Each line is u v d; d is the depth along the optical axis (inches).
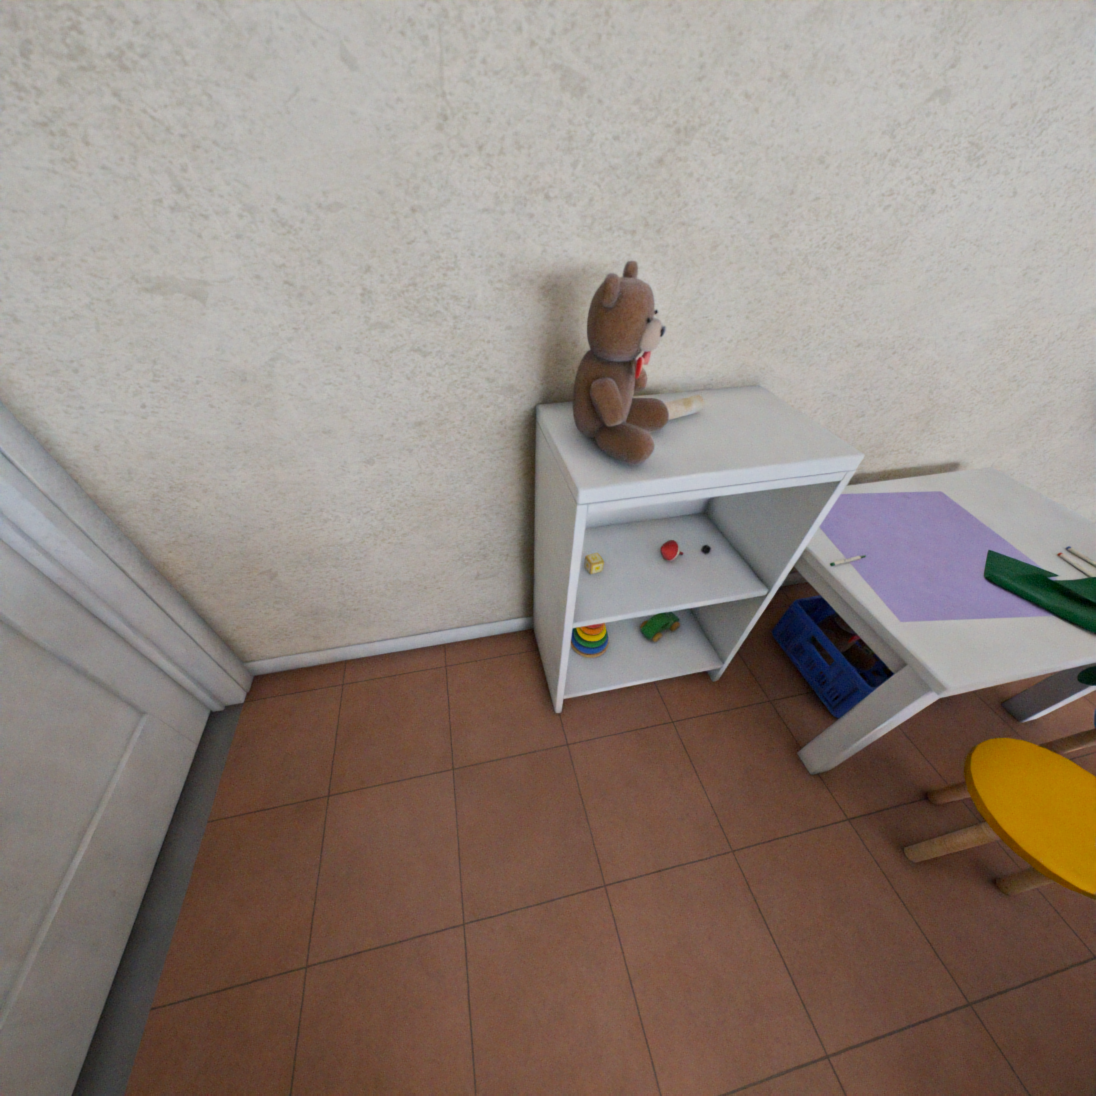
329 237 22.77
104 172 19.52
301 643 45.85
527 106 20.86
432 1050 27.80
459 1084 26.79
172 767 38.09
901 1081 26.95
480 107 20.55
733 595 35.67
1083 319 37.06
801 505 31.47
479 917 32.67
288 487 32.58
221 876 34.46
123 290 22.55
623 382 24.00
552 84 20.51
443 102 20.18
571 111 21.30
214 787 39.31
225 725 43.58
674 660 45.03
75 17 16.58
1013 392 41.53
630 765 40.88
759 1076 27.07
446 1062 27.44
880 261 29.81
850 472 27.49
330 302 24.82
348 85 19.21
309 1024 28.61
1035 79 24.32
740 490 26.53
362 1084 26.77
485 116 20.80
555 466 28.53
